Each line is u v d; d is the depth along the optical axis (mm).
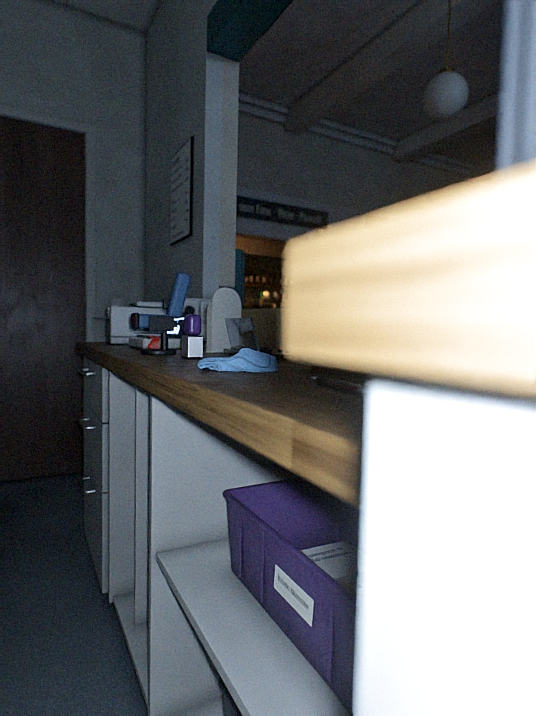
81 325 2683
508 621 107
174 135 2247
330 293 130
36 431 2607
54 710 1059
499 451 109
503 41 3784
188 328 928
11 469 2559
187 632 932
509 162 146
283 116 5028
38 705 1072
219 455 938
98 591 1534
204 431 918
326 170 5395
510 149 146
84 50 2569
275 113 4977
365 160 5669
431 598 127
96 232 2671
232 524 802
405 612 136
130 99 2709
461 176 6543
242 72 4342
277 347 1542
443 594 124
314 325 137
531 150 128
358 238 119
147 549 1207
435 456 126
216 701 968
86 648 1264
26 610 1424
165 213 2402
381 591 145
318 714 524
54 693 1108
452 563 121
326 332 132
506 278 83
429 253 98
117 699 1095
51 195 2556
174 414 884
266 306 8586
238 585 782
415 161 6079
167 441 881
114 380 1287
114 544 1321
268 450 371
